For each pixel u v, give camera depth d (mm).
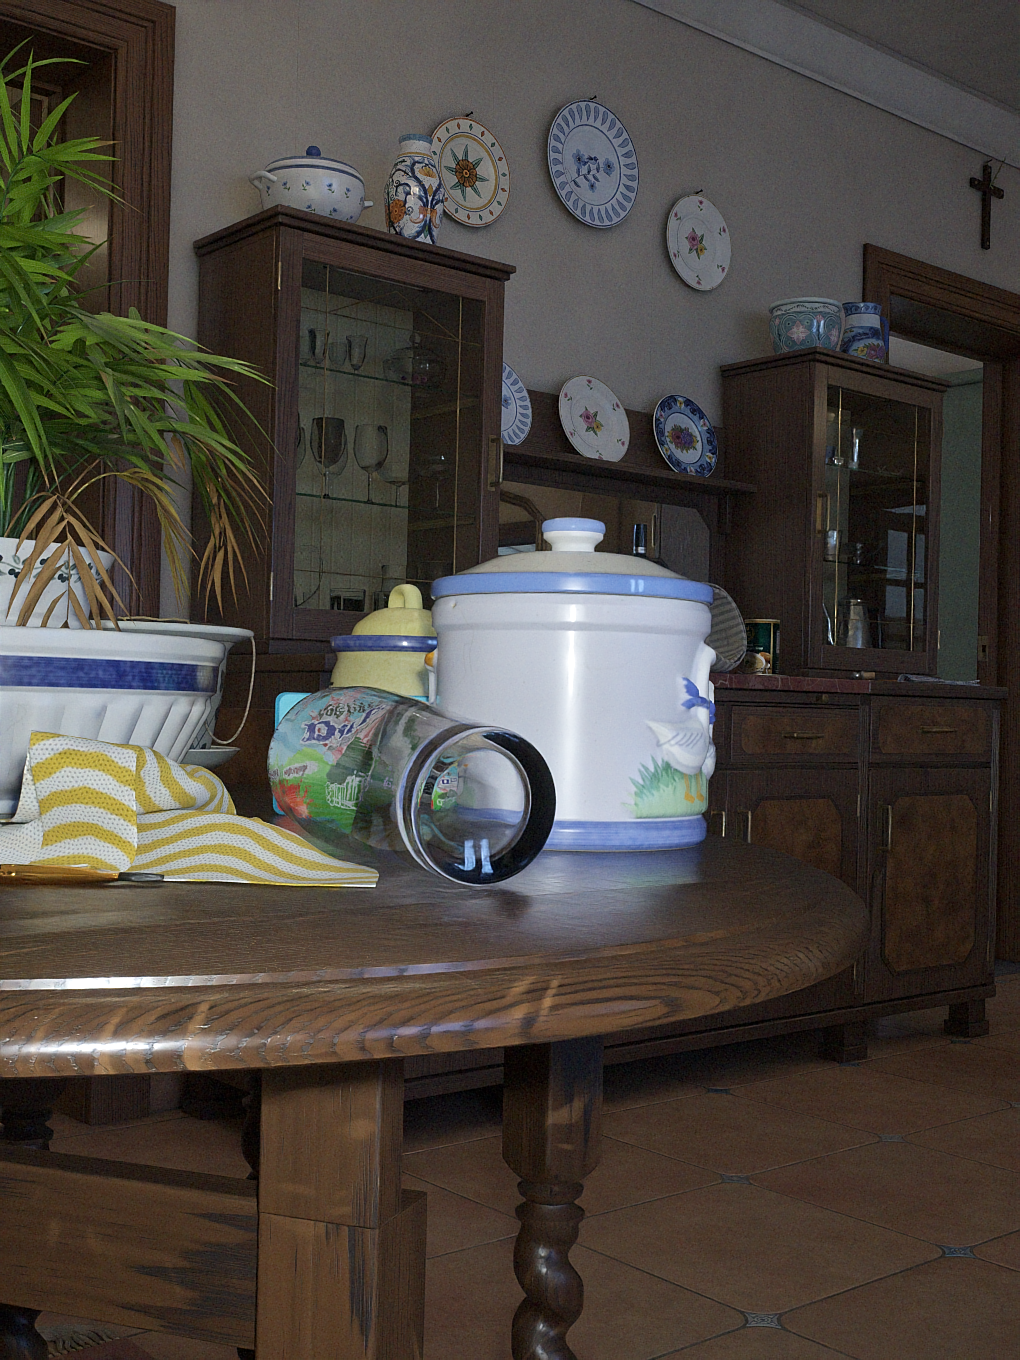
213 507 1110
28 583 866
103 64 3027
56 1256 593
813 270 4347
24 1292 598
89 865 591
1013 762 5287
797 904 583
